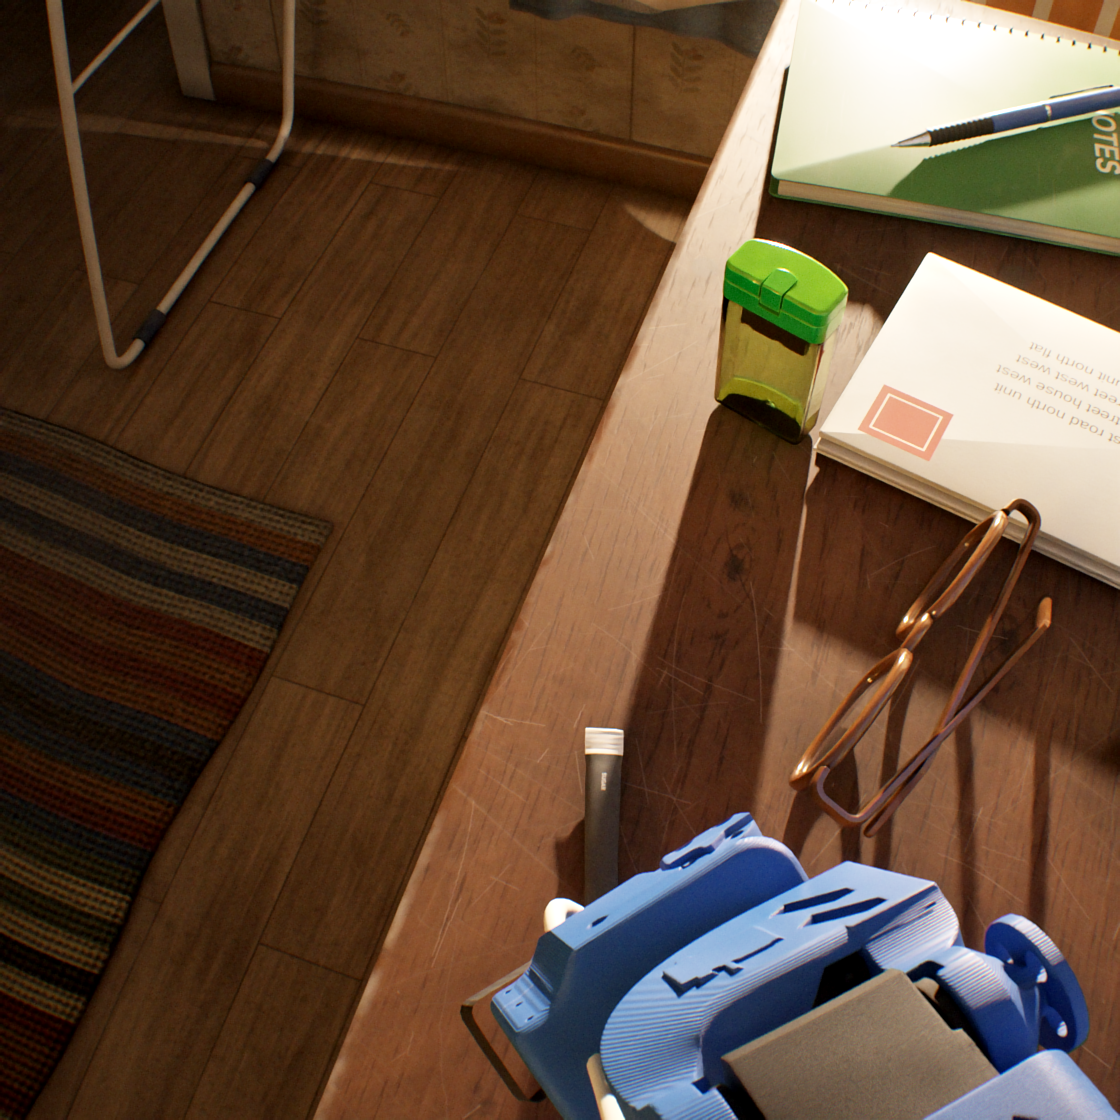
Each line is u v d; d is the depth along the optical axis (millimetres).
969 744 437
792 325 457
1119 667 455
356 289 1728
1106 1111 163
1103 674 453
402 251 1772
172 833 1288
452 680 1406
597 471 496
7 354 1648
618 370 1662
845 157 587
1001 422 500
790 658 454
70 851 1258
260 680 1394
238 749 1347
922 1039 179
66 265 1744
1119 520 476
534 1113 362
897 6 682
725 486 494
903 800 424
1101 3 961
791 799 424
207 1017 1180
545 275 1753
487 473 1564
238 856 1278
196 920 1236
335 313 1703
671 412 514
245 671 1390
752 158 602
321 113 1914
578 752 431
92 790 1299
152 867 1265
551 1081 240
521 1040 240
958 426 498
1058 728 441
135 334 1649
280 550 1480
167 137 1904
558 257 1774
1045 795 426
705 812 420
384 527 1514
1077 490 483
